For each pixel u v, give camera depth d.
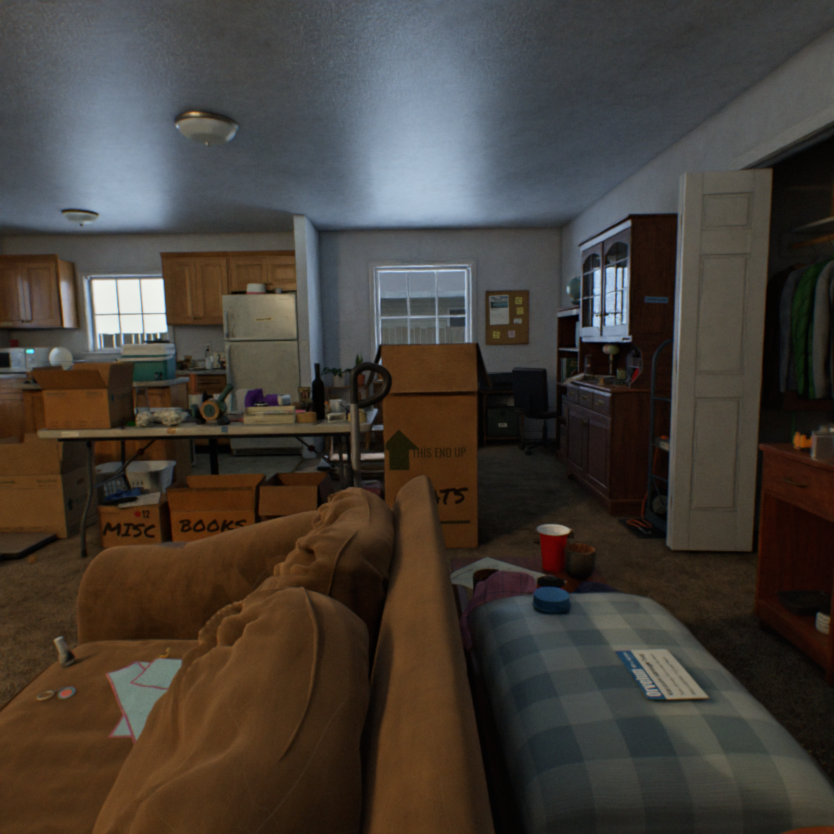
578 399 4.588
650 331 3.793
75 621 2.562
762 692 1.968
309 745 0.540
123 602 1.519
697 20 2.349
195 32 2.371
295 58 2.604
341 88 2.921
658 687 0.846
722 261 3.021
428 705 0.576
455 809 0.445
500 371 6.884
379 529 1.140
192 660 0.753
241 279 6.393
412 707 0.586
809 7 2.270
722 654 2.204
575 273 6.189
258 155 3.942
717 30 2.430
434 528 1.123
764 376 3.235
